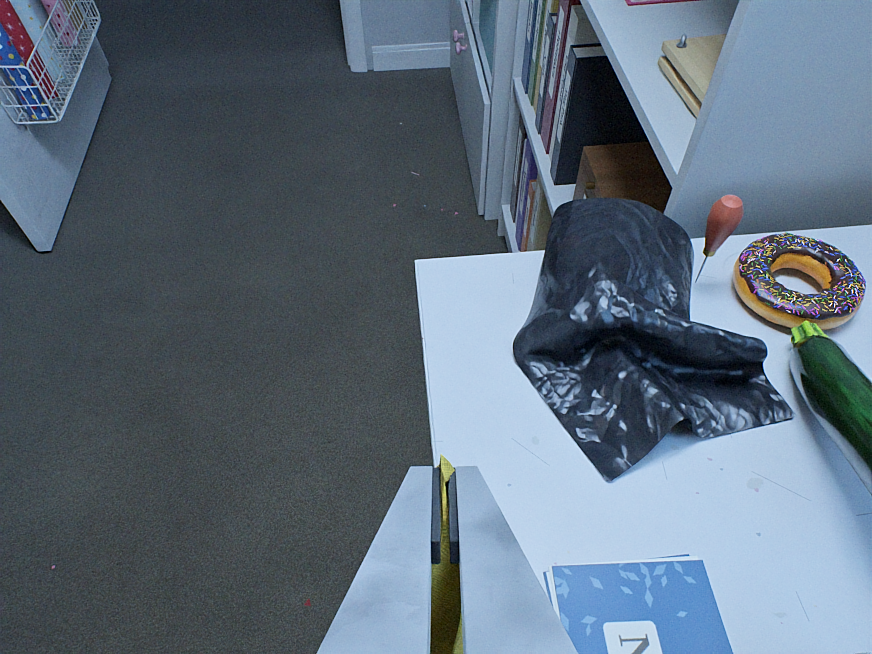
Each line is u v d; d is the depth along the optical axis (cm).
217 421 151.0
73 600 126.4
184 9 281.8
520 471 48.8
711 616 41.7
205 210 198.7
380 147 218.7
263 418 151.3
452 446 50.1
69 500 139.2
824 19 54.4
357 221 195.1
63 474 143.0
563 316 52.7
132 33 268.5
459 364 55.1
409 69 250.2
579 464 49.1
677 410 47.6
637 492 47.7
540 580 43.7
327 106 234.5
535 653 9.8
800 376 50.5
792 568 44.2
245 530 134.3
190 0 287.1
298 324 169.4
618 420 49.9
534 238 151.8
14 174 172.5
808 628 41.9
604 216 58.4
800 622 42.1
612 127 117.5
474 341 56.7
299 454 145.2
